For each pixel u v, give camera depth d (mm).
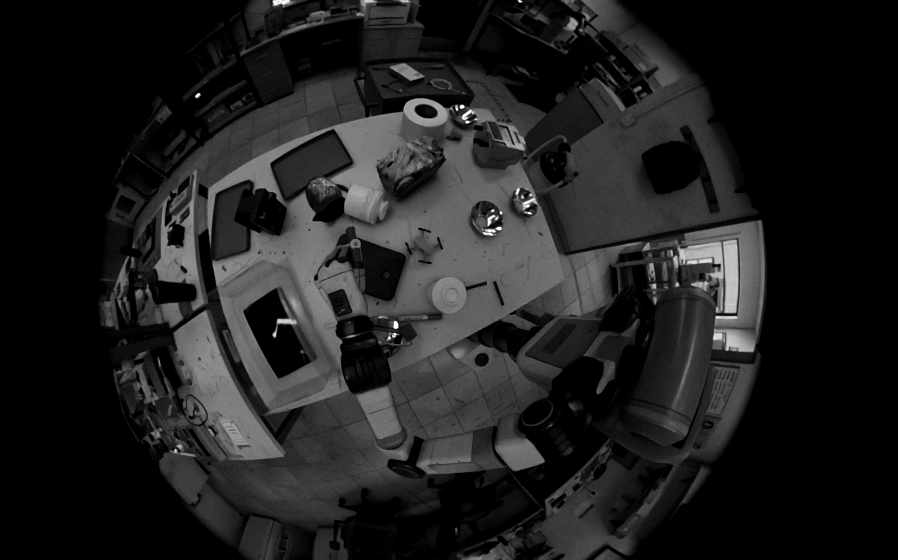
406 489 1276
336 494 1087
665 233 765
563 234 1744
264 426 450
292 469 1008
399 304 573
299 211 501
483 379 1508
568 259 1824
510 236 685
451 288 519
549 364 369
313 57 958
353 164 547
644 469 638
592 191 1260
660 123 428
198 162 824
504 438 262
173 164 588
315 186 428
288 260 490
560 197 1603
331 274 271
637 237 1020
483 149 579
